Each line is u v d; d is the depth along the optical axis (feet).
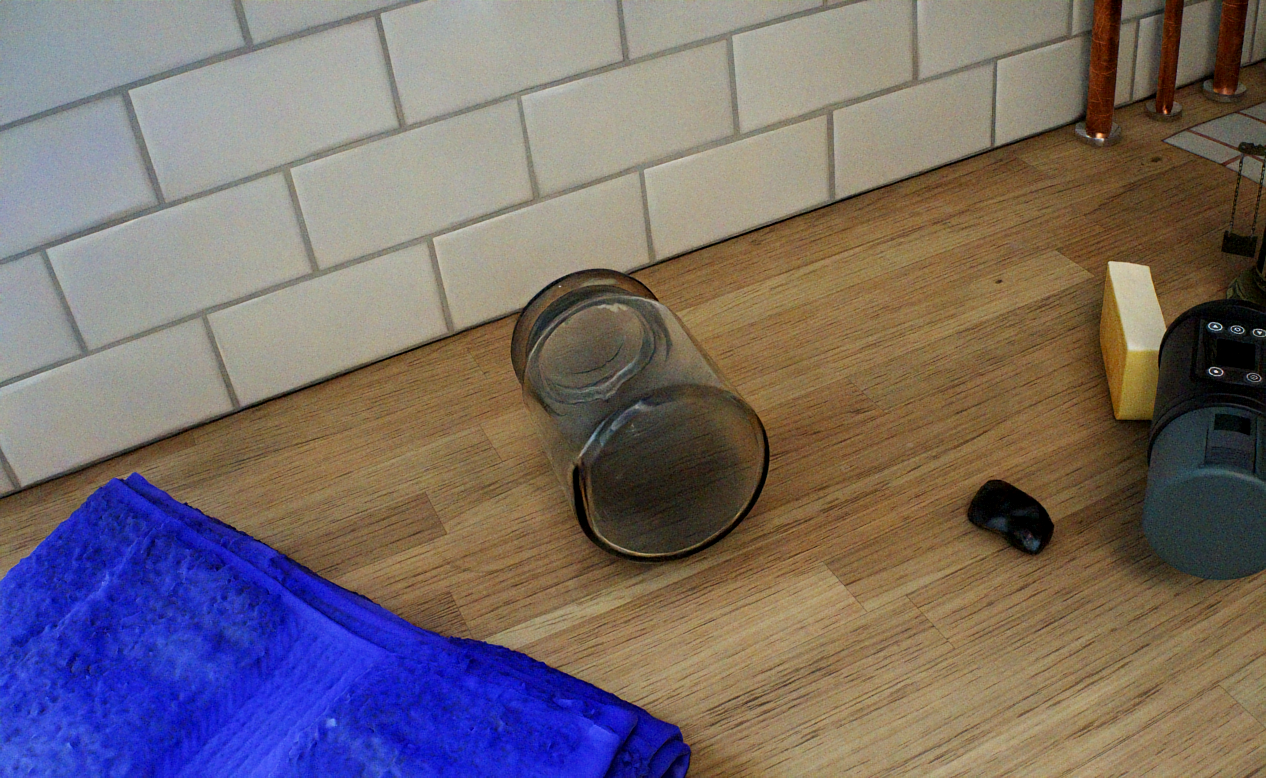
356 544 2.243
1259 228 2.725
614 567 2.118
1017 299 2.611
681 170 2.792
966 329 2.546
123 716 1.655
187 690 1.696
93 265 2.319
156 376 2.496
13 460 2.445
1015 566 1.999
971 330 2.541
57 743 1.622
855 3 2.762
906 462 2.240
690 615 2.008
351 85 2.364
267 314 2.536
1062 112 3.202
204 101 2.255
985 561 2.017
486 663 1.681
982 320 2.565
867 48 2.835
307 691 1.678
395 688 1.620
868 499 2.175
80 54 2.110
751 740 1.791
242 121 2.306
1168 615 1.867
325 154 2.420
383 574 2.171
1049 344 2.470
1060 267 2.691
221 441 2.550
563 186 2.683
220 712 1.665
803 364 2.518
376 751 1.548
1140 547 1.992
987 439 2.262
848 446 2.296
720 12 2.623
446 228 2.620
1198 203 2.843
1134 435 2.216
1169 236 2.741
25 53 2.065
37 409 2.414
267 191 2.401
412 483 2.365
